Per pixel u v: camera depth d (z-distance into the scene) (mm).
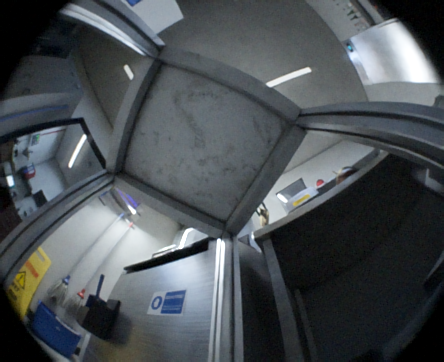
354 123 109
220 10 1099
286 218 498
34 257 280
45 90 398
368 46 474
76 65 1065
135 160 344
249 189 359
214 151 334
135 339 207
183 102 288
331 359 211
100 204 1294
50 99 532
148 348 177
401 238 431
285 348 165
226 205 390
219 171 353
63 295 400
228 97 283
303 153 2061
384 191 420
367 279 466
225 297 208
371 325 224
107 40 1130
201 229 377
